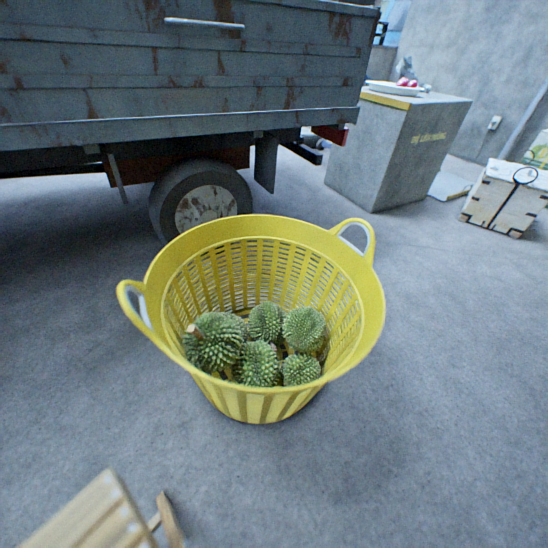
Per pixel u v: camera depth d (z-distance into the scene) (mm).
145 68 879
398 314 1350
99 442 862
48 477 789
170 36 858
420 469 860
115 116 917
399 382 1078
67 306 1263
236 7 898
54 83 795
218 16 889
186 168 1233
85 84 829
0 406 924
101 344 1125
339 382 1063
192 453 855
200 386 845
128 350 1112
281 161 2905
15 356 1063
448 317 1356
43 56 756
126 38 812
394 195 2133
